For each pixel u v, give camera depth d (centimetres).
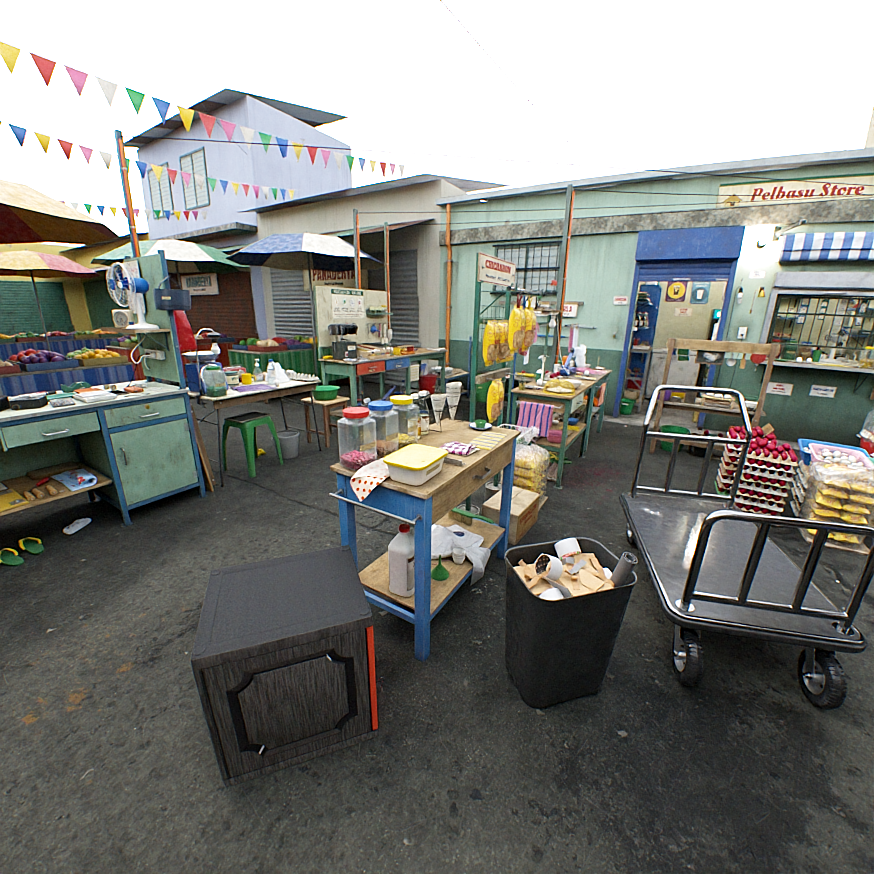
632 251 479.3
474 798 106.8
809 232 389.6
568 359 390.0
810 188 379.0
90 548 215.6
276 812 101.9
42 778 105.3
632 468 352.5
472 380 214.5
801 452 294.4
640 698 136.8
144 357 271.6
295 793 106.6
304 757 114.3
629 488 310.7
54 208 286.4
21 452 233.9
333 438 419.3
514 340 206.0
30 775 105.7
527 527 244.4
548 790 108.8
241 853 92.9
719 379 464.8
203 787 106.7
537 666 125.5
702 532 131.5
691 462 370.0
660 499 226.7
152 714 126.5
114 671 141.3
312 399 360.3
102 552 212.5
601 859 93.4
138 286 231.6
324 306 405.2
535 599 117.0
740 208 410.8
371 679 115.1
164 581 191.6
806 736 121.9
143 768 110.3
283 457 356.7
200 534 233.8
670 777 111.6
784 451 252.0
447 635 164.4
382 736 123.1
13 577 188.5
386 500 139.6
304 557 133.6
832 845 93.6
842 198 368.3
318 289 394.7
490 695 137.9
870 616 174.0
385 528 246.3
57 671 139.6
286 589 117.9
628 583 129.6
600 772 113.4
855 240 359.4
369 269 657.7
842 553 224.2
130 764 111.1
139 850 91.8
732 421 468.2
